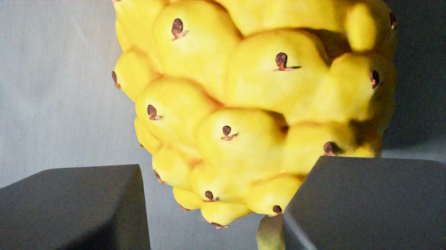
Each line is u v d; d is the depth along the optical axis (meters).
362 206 0.112
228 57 0.254
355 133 0.260
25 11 0.303
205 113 0.257
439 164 0.128
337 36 0.260
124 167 0.133
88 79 0.312
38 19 0.305
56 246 0.104
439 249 0.098
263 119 0.252
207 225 0.332
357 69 0.256
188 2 0.255
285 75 0.250
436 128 0.341
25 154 0.314
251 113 0.252
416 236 0.102
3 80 0.307
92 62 0.311
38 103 0.311
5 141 0.311
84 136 0.316
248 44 0.251
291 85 0.252
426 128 0.341
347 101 0.256
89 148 0.318
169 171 0.272
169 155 0.270
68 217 0.114
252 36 0.253
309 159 0.257
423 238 0.101
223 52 0.254
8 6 0.302
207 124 0.255
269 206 0.259
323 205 0.113
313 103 0.256
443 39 0.334
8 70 0.306
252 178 0.261
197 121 0.258
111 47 0.311
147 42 0.268
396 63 0.333
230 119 0.251
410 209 0.111
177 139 0.267
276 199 0.258
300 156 0.256
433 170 0.125
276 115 0.255
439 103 0.339
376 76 0.258
